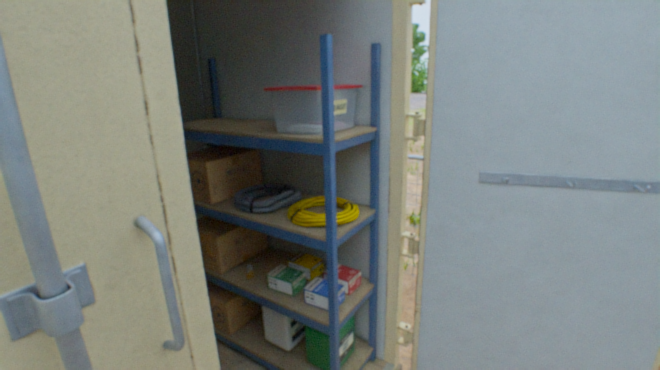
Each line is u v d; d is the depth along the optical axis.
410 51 1.539
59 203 0.466
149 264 0.594
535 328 1.603
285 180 2.091
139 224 0.557
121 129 0.524
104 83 0.494
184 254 0.649
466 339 1.733
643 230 1.345
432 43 1.406
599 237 1.406
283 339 1.957
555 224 1.447
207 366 0.733
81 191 0.488
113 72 0.502
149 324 0.607
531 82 1.329
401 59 1.520
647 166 1.280
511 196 1.473
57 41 0.437
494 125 1.416
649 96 1.217
